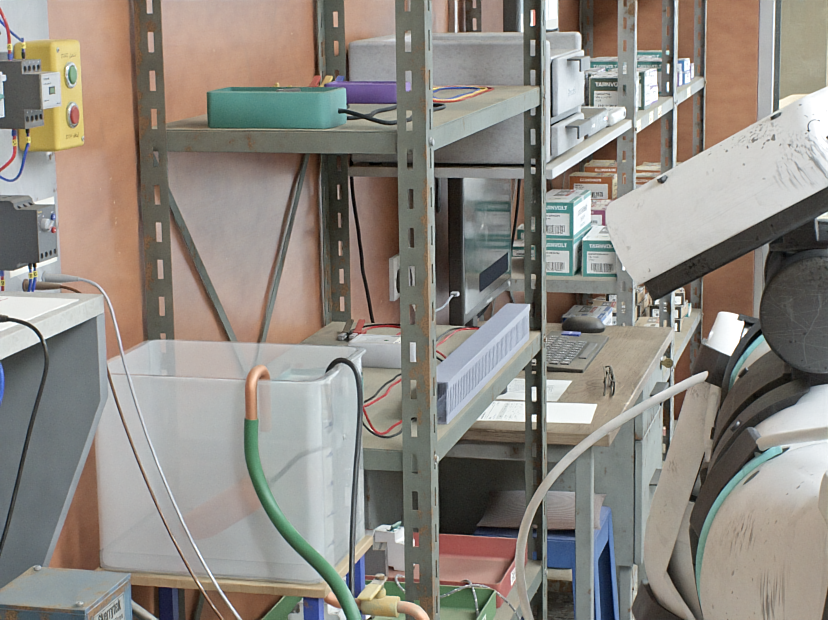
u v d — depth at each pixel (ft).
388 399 9.034
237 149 8.047
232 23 9.307
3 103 6.231
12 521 5.925
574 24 19.099
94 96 7.735
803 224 2.394
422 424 8.056
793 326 2.425
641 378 12.336
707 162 2.433
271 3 9.874
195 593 9.053
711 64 19.264
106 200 7.884
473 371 9.035
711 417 3.181
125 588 5.298
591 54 19.365
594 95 14.216
